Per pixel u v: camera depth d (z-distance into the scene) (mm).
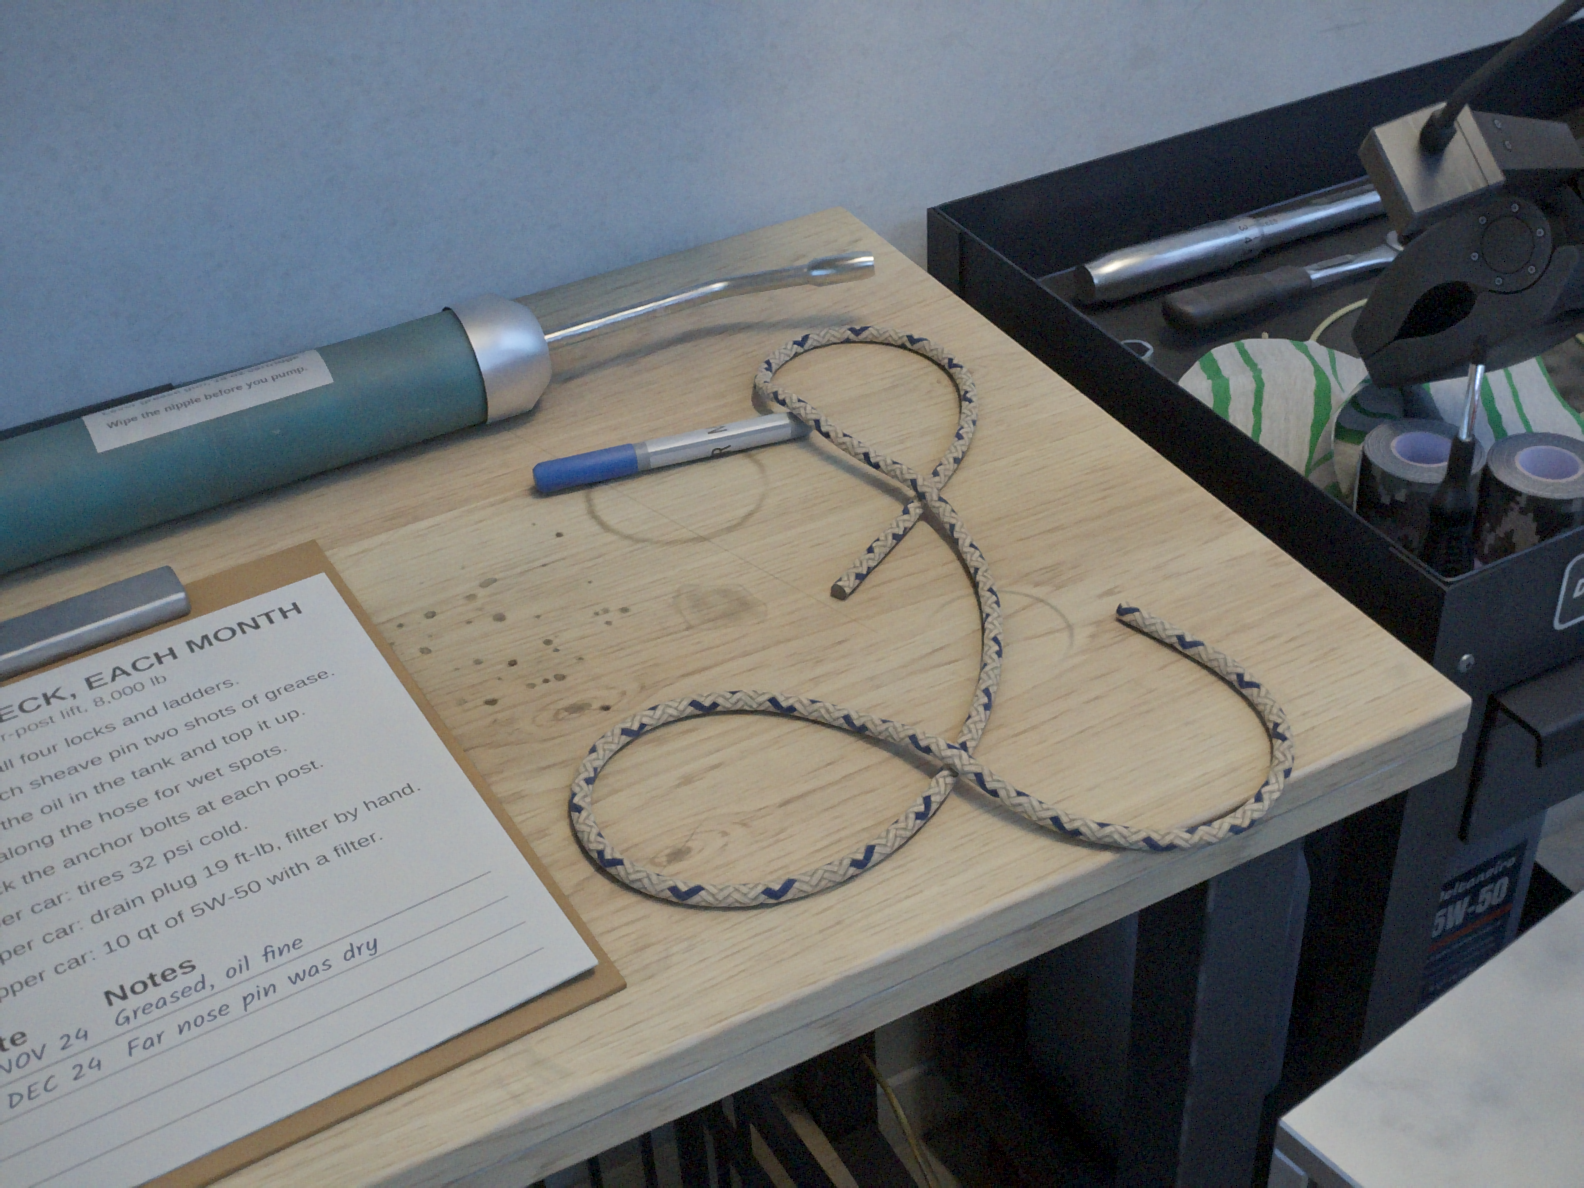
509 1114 640
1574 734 893
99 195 956
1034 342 1086
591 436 963
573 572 874
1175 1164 974
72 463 875
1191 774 750
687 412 976
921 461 930
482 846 732
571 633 839
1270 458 922
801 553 877
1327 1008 1030
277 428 906
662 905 710
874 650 820
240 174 983
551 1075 652
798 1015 680
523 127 1042
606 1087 652
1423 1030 709
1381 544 868
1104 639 818
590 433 965
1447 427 958
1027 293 1075
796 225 1132
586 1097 650
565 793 760
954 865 719
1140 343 1084
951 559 868
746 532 892
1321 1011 1037
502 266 1080
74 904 720
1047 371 990
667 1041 660
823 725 784
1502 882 1548
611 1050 659
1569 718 890
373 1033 663
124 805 762
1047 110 1199
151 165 960
